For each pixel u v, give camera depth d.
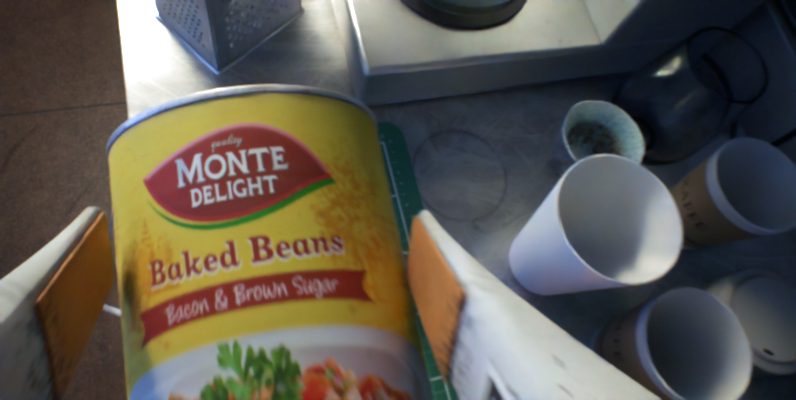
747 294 0.453
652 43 0.499
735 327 0.375
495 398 0.087
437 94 0.492
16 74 1.381
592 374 0.080
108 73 1.426
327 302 0.115
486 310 0.096
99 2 1.496
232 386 0.107
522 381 0.081
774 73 0.515
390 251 0.134
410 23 0.455
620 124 0.466
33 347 0.086
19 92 1.366
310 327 0.112
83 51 1.436
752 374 0.455
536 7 0.486
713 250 0.499
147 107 0.451
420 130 0.489
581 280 0.361
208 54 0.461
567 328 0.447
